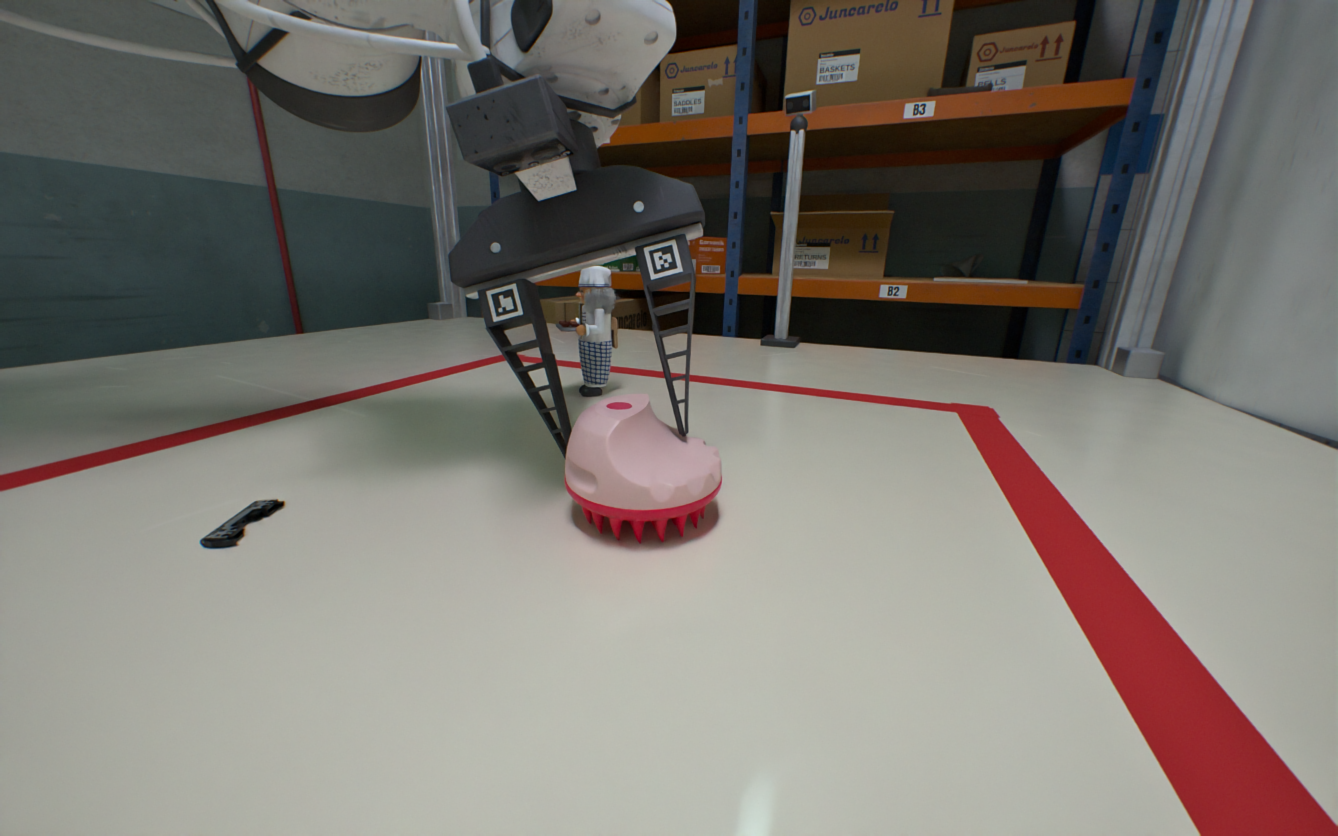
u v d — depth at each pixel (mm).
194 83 1545
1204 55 579
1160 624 194
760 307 1868
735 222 1292
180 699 153
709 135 1267
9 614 187
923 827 122
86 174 1360
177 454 339
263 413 429
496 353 724
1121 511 285
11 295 1267
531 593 205
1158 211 628
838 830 121
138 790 127
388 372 591
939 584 216
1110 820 125
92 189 1374
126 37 1399
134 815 121
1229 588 217
